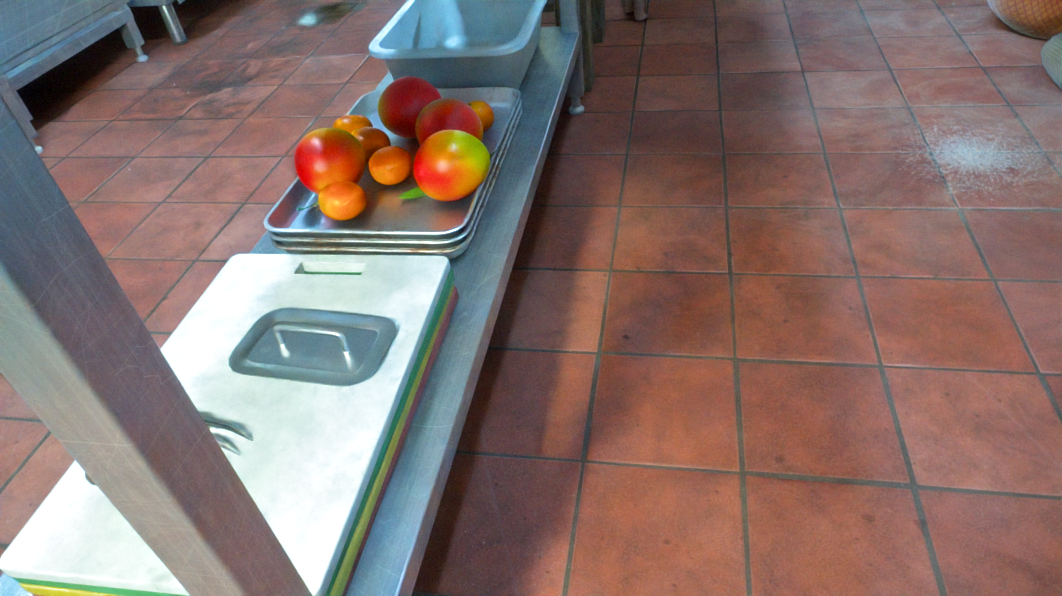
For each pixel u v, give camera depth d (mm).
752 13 2117
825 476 901
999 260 1177
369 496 667
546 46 1549
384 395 723
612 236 1334
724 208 1369
